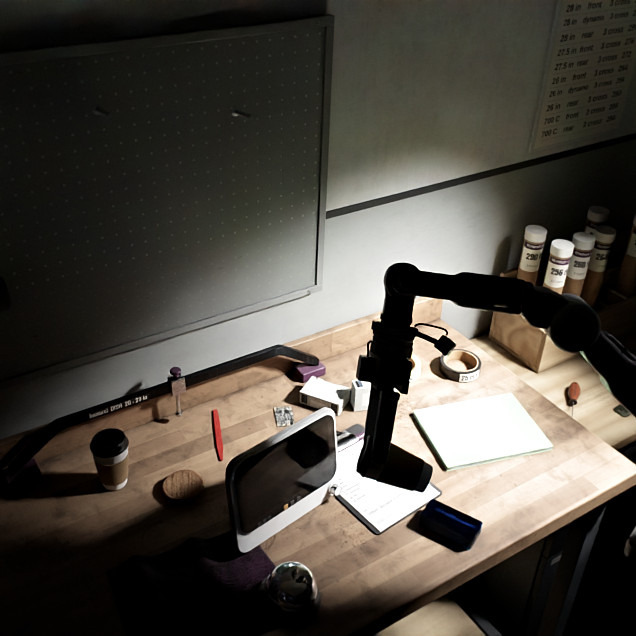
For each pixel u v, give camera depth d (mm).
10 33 1102
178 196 1360
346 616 1213
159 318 1464
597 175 2030
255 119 1370
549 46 1694
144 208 1334
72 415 1420
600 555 2062
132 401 1473
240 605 1219
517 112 1750
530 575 1950
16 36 1109
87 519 1355
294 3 1321
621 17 1771
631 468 1508
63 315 1349
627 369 1115
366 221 1657
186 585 1246
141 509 1378
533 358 1946
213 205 1408
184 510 1380
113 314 1404
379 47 1460
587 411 1834
